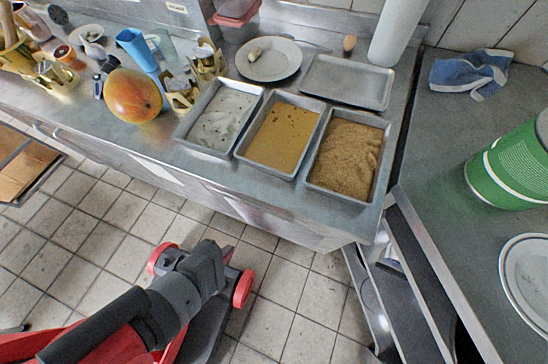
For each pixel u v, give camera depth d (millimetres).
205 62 586
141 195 1460
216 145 497
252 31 712
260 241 1296
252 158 489
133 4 668
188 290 312
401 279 805
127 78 468
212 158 504
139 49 575
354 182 443
